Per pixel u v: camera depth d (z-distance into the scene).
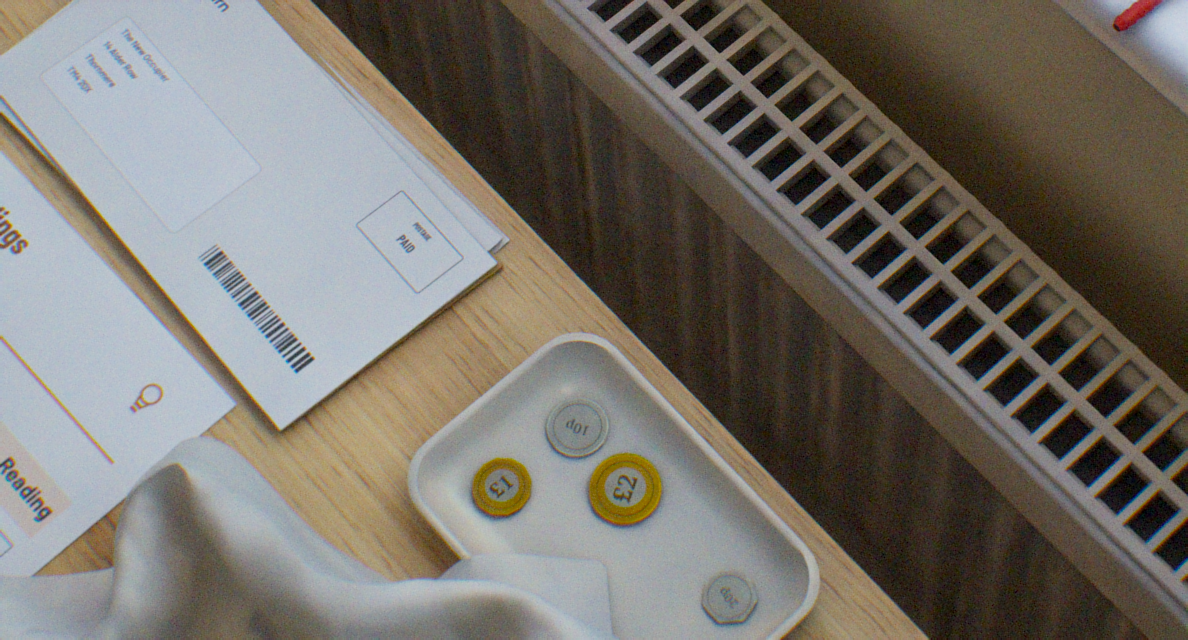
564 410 1.041
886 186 1.089
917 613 1.248
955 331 1.066
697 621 0.996
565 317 1.070
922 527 1.167
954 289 1.063
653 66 1.122
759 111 1.109
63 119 1.117
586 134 1.213
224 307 1.068
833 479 1.227
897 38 1.128
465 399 1.051
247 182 1.099
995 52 1.063
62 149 1.109
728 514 1.016
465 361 1.060
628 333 1.066
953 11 1.071
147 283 1.081
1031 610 1.135
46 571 1.015
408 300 1.068
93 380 1.057
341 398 1.052
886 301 1.060
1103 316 1.131
